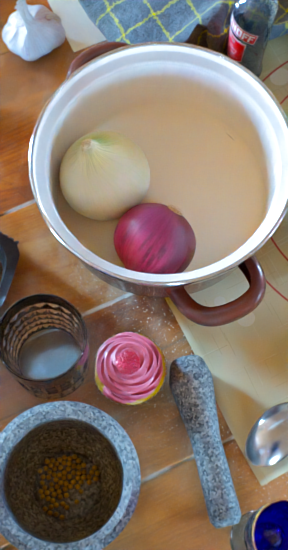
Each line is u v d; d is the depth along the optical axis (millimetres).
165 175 841
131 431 764
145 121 854
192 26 826
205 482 727
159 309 801
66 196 780
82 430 719
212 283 779
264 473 753
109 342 746
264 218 798
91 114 815
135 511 742
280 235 825
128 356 706
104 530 656
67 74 801
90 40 893
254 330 795
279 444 744
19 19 850
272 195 765
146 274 713
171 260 750
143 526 738
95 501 723
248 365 784
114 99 818
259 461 751
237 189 834
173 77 800
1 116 863
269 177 791
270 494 748
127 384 728
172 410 770
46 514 718
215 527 724
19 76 879
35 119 863
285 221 830
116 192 759
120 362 705
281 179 739
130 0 864
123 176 757
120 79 790
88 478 725
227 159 844
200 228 823
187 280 698
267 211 781
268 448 746
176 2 846
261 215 814
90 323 795
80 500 723
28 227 826
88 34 895
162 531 737
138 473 671
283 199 731
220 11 825
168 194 835
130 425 765
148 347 738
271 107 758
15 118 863
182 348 789
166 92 825
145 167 776
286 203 719
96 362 753
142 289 763
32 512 710
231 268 703
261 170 819
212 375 780
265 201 813
